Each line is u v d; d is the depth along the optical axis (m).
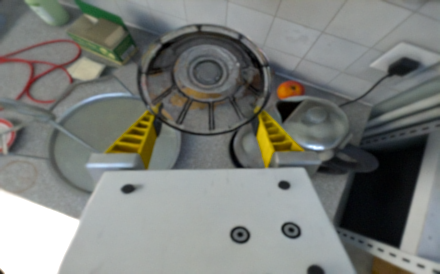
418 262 0.432
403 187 0.662
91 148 0.316
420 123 0.634
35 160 0.517
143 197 0.100
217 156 0.548
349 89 0.582
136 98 0.563
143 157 0.139
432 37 0.361
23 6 0.633
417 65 0.399
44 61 0.589
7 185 0.497
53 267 1.216
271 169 0.119
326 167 0.469
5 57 0.585
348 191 0.914
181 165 0.536
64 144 0.528
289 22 0.436
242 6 0.438
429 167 0.525
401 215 0.624
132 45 0.584
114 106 0.563
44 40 0.607
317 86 0.618
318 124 0.285
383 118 0.618
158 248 0.082
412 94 0.526
